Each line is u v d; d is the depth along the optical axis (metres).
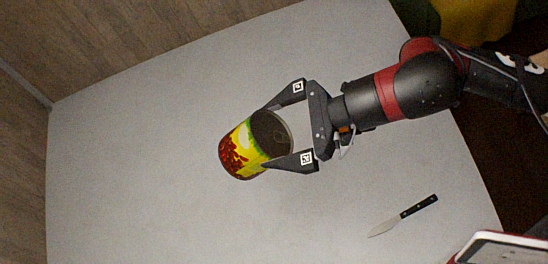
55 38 1.218
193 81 1.333
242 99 1.254
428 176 1.015
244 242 1.056
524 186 1.764
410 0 1.665
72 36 1.236
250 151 0.712
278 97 0.751
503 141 1.890
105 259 1.125
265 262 1.020
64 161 1.329
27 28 1.142
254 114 0.734
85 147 1.330
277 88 1.241
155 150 1.250
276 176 1.117
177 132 1.259
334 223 1.023
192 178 1.175
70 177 1.291
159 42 1.379
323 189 1.070
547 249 0.370
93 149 1.316
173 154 1.227
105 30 1.262
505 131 1.909
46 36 1.198
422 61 0.593
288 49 1.297
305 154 0.675
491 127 1.939
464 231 0.930
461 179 0.988
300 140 1.147
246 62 1.314
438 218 0.962
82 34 1.244
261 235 1.054
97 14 1.196
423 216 0.974
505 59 0.681
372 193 1.033
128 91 1.389
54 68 1.328
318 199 1.061
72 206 1.237
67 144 1.359
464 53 0.663
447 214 0.960
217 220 1.101
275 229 1.053
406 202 1.001
